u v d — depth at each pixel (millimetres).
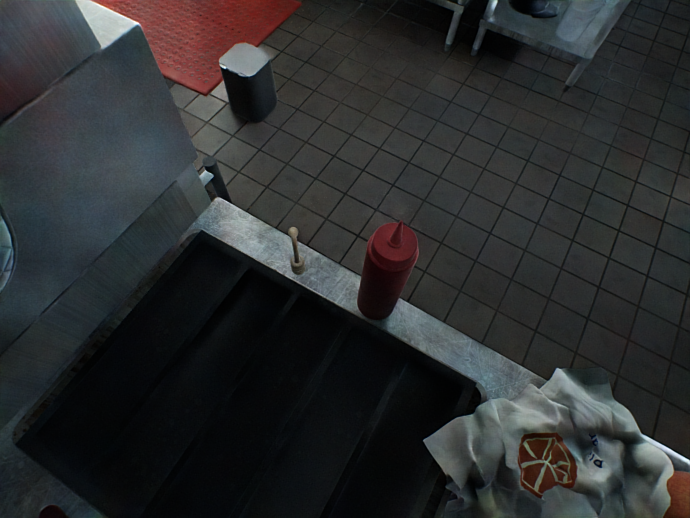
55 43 338
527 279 1548
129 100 429
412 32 2186
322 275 547
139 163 486
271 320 507
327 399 470
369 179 1740
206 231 544
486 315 1480
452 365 498
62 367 485
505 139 1862
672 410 1348
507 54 2126
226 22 2165
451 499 434
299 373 483
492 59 2105
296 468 439
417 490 413
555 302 1513
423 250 1593
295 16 2222
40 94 350
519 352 1422
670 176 1790
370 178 1743
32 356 491
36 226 408
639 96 2010
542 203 1708
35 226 407
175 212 594
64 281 476
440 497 415
